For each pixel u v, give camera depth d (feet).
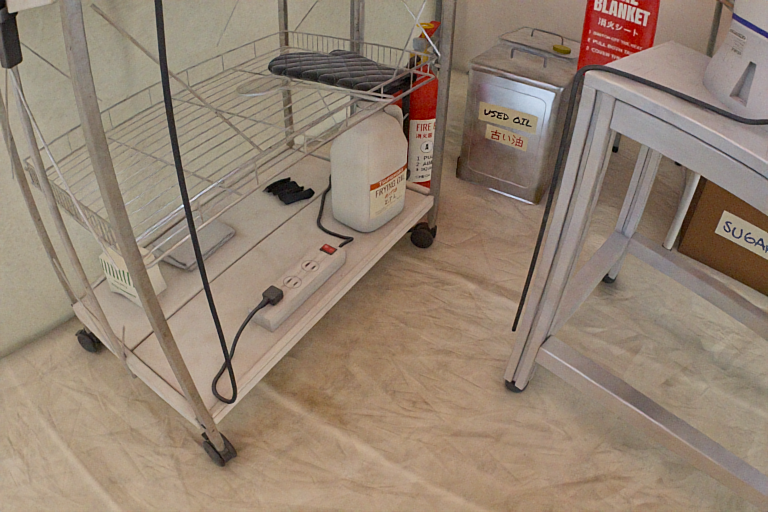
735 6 1.403
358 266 2.835
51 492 2.007
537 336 2.391
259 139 3.980
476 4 5.794
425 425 2.589
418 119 3.413
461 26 6.104
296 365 2.867
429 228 3.585
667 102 1.432
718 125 1.353
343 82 2.560
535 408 2.683
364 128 2.704
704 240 3.570
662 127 1.452
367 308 3.228
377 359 2.924
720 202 3.304
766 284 3.358
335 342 3.010
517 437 2.543
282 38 3.245
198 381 2.222
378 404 2.688
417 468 2.397
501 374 2.860
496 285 3.415
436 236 3.793
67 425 2.360
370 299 3.287
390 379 2.817
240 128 3.718
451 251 3.670
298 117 4.367
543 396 2.744
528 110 3.674
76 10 0.849
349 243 3.011
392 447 2.481
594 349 3.001
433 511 2.218
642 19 2.524
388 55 5.201
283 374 2.814
